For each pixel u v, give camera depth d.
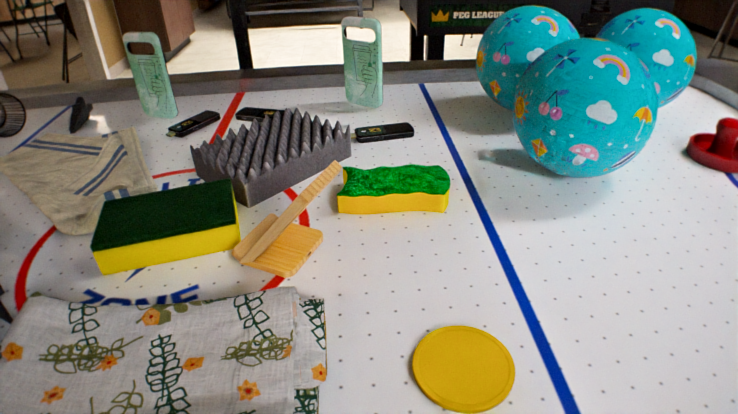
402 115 0.791
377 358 0.368
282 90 0.919
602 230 0.502
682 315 0.391
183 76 0.932
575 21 2.276
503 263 0.461
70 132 0.776
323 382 0.350
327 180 0.408
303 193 0.386
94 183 0.615
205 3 5.913
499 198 0.563
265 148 0.613
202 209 0.490
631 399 0.324
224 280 0.450
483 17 2.245
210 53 4.140
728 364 0.343
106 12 3.509
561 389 0.336
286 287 0.385
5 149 0.736
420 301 0.420
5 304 0.422
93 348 0.357
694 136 0.656
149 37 0.723
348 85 0.825
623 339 0.373
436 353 0.364
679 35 0.672
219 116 0.792
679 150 0.664
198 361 0.344
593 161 0.520
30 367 0.328
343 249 0.487
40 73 3.940
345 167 0.585
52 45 4.948
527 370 0.352
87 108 0.825
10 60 4.497
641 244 0.478
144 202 0.504
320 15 5.484
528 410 0.323
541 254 0.471
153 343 0.362
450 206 0.550
